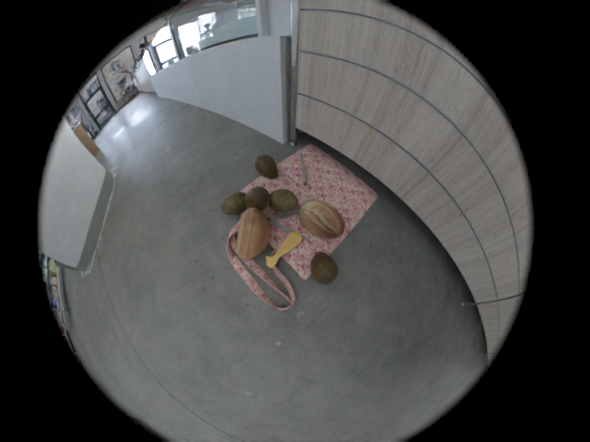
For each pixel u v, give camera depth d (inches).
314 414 9.66
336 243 18.47
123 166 26.50
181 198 21.24
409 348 12.70
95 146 33.67
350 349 13.92
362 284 16.81
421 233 18.82
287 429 8.01
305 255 17.81
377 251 18.15
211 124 28.06
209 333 14.75
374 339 14.12
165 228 19.53
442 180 9.67
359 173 22.40
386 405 8.27
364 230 19.16
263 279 16.51
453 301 14.10
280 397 11.39
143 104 52.13
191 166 23.52
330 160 22.85
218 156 23.98
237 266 17.61
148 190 22.30
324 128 17.12
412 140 9.89
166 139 27.81
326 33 5.49
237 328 15.19
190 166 23.54
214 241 18.85
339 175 21.65
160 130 30.26
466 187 7.30
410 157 11.41
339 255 18.13
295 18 4.50
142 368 10.17
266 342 14.64
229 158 23.67
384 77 6.89
